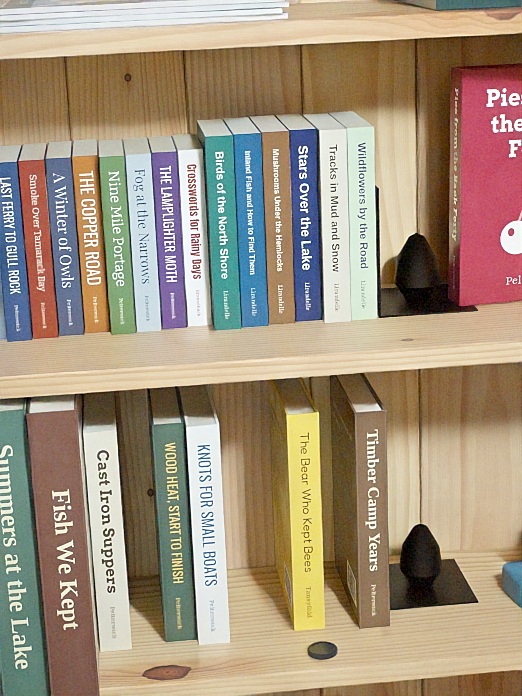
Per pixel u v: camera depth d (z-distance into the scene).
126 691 1.419
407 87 1.536
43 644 1.389
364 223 1.429
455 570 1.633
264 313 1.444
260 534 1.659
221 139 1.387
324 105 1.532
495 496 1.678
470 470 1.665
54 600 1.365
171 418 1.465
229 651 1.478
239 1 1.276
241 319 1.447
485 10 1.287
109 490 1.441
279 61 1.514
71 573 1.359
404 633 1.500
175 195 1.416
